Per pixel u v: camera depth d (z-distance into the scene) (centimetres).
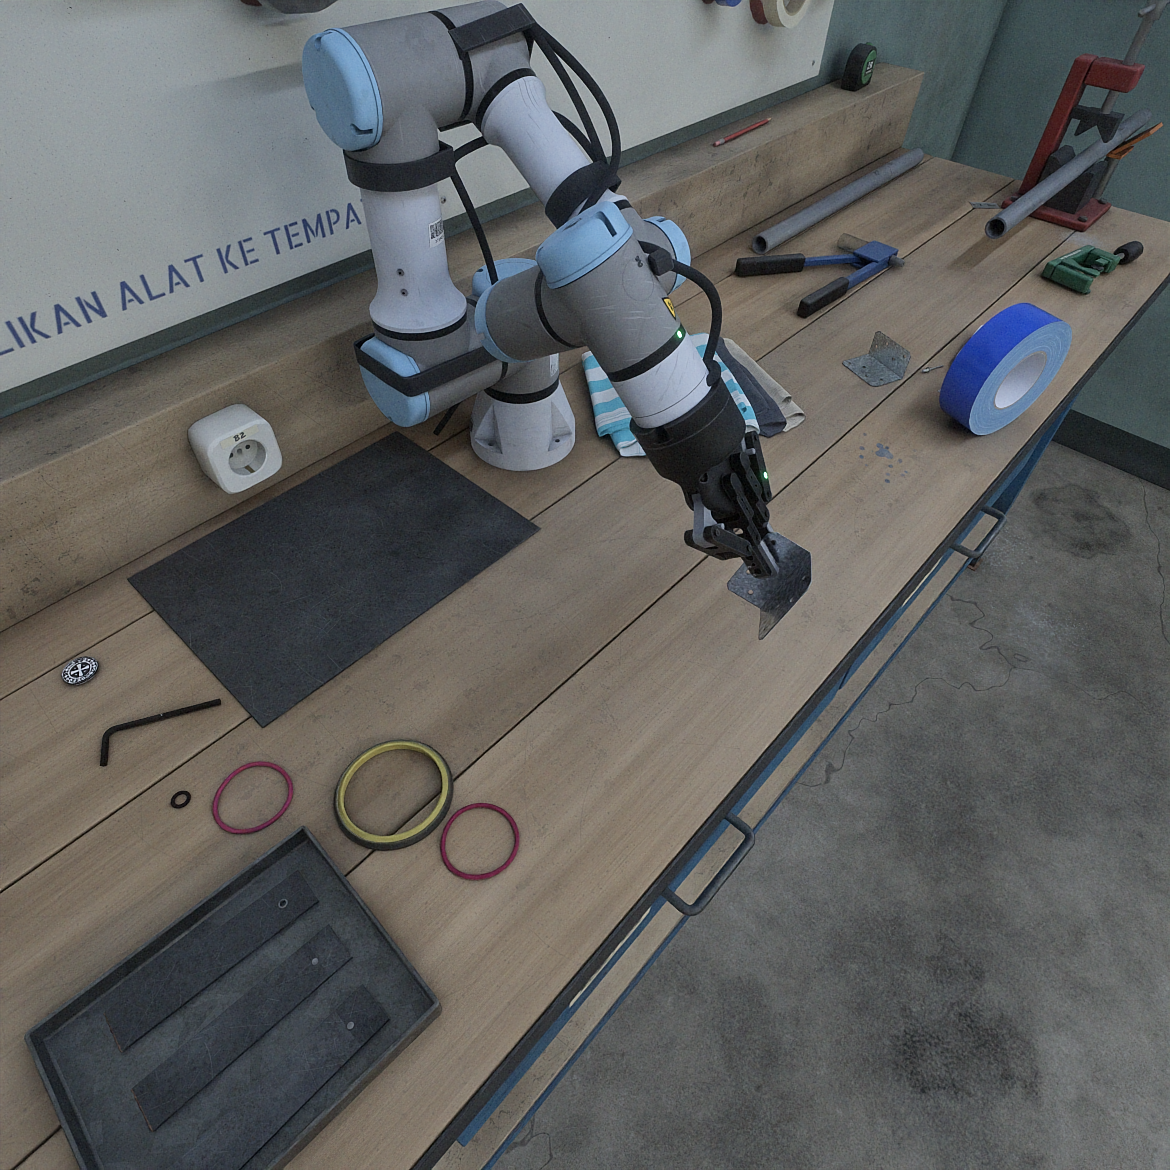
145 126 65.3
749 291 118.4
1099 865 147.4
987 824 152.6
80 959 52.2
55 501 68.3
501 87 58.7
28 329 66.6
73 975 51.5
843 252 128.2
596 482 87.0
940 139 202.2
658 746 64.2
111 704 65.9
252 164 73.5
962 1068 124.2
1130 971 134.6
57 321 68.0
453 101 58.4
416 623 72.6
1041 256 128.7
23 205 61.9
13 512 66.1
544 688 67.9
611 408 93.7
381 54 53.4
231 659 69.1
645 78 106.7
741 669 69.7
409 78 54.9
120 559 76.1
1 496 64.7
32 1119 46.2
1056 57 187.5
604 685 68.3
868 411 97.5
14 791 60.4
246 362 77.2
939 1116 119.7
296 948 52.6
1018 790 157.8
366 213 62.6
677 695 67.7
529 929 54.1
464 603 74.4
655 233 59.9
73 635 70.9
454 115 59.8
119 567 76.5
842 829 151.3
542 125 59.4
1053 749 164.4
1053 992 132.1
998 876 145.6
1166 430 215.6
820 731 143.4
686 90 114.4
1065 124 133.4
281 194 77.1
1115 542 208.3
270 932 53.0
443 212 93.0
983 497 86.5
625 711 66.5
